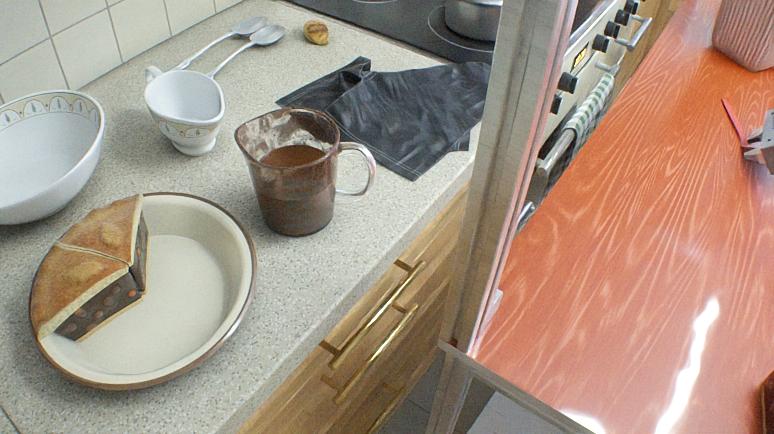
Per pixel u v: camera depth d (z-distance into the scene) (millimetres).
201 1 969
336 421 898
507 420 1169
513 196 444
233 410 482
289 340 536
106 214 566
